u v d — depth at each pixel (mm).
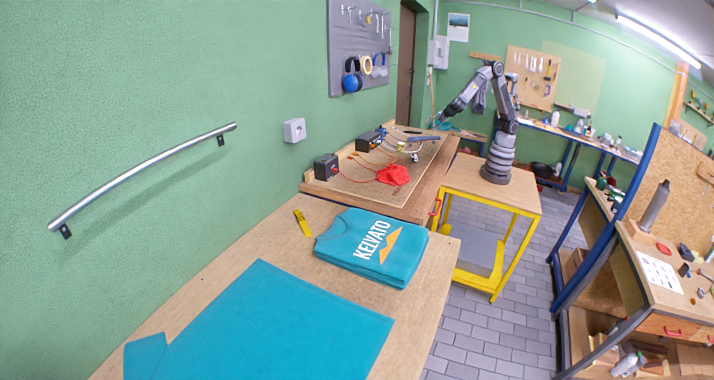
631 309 652
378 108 1712
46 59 148
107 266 416
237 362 486
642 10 803
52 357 217
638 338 916
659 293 500
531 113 2890
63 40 166
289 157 1021
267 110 825
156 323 534
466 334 1372
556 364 1095
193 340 513
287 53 805
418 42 2456
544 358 1149
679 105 1337
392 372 496
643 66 1576
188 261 676
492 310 1504
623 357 810
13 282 148
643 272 605
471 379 1124
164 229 576
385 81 1648
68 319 293
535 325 1360
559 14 1933
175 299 616
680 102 1306
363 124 1570
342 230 881
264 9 625
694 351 551
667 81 1405
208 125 627
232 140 729
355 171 1215
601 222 1168
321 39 939
